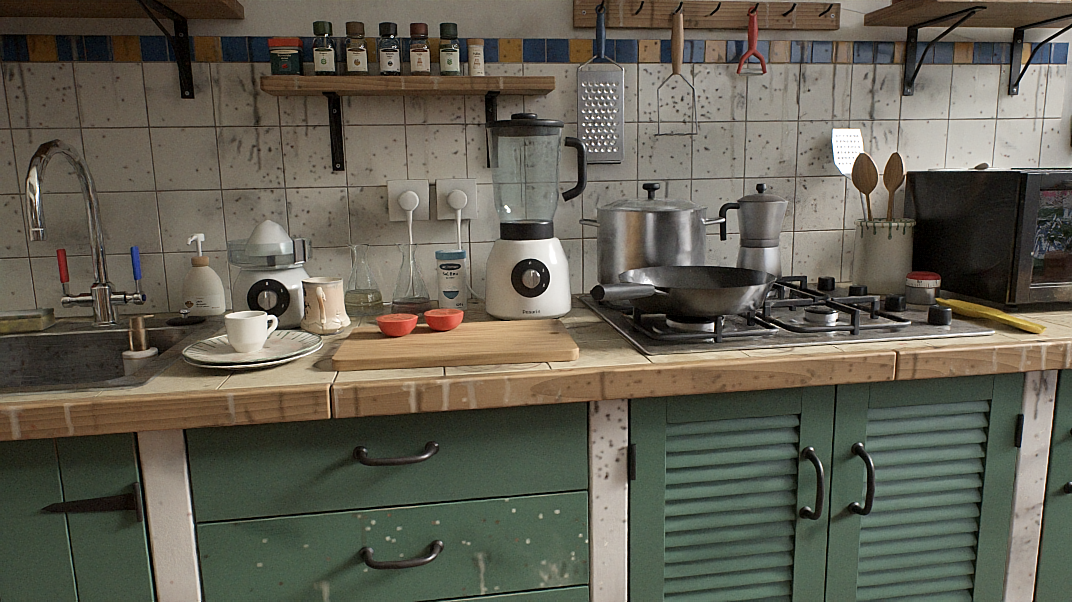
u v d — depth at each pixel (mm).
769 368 1051
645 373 1023
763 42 1587
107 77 1402
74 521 972
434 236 1550
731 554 1138
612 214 1376
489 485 1053
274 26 1440
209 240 1482
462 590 1075
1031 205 1285
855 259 1576
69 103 1400
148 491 980
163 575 1003
